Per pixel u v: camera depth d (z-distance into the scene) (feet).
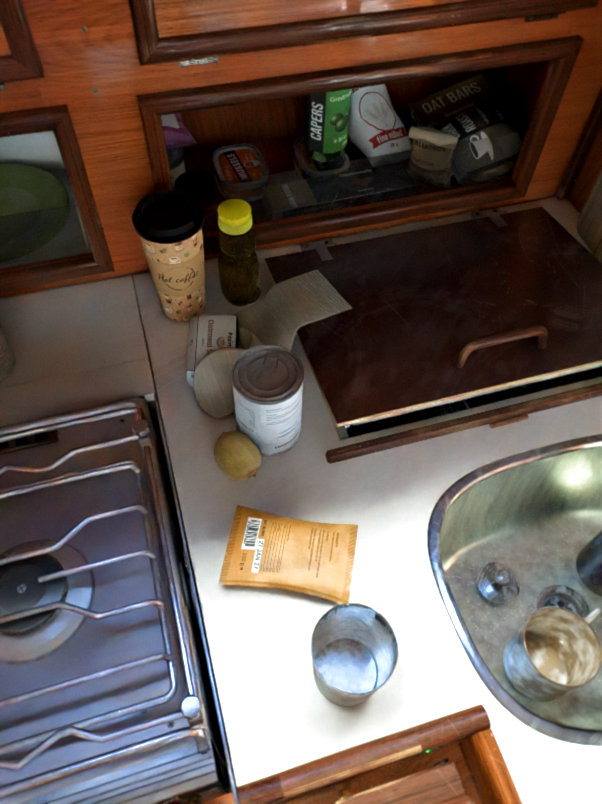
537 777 1.826
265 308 2.831
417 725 1.789
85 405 2.529
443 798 1.703
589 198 3.046
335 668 1.977
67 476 2.160
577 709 2.379
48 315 2.799
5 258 2.843
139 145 2.466
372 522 2.266
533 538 2.773
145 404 2.398
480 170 3.181
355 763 1.715
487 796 1.757
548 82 2.773
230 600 2.096
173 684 1.790
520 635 2.286
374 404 2.359
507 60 2.582
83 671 1.876
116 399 2.549
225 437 2.285
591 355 2.516
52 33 2.076
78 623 1.940
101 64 2.193
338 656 1.997
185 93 2.323
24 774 1.725
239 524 2.187
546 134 2.948
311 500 2.311
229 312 2.833
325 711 1.911
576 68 2.765
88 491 2.212
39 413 2.503
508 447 2.459
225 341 2.594
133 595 2.007
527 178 3.135
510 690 2.421
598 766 1.846
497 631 2.550
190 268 2.540
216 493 2.319
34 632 1.904
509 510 2.726
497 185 3.174
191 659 1.873
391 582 2.143
